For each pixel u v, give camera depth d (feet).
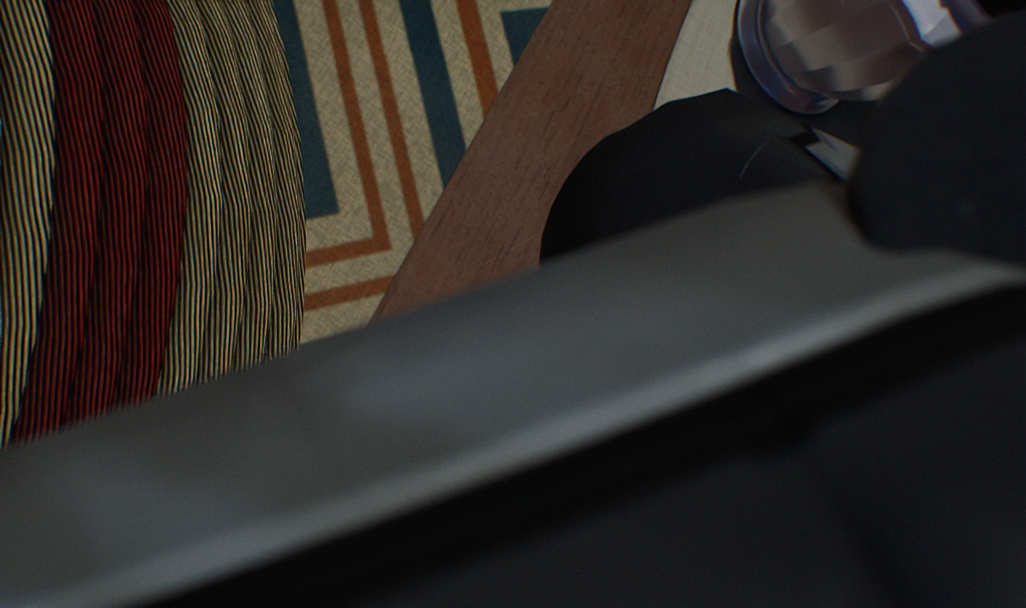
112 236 0.429
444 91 0.986
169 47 0.466
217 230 0.494
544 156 1.032
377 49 0.962
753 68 1.126
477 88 1.000
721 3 1.134
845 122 1.198
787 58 1.086
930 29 0.897
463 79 0.995
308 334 0.917
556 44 1.048
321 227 0.928
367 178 0.949
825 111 1.186
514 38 1.021
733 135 0.244
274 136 0.563
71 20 0.409
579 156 1.048
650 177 0.240
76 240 0.405
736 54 1.137
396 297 0.959
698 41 1.116
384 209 0.953
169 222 0.459
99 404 0.425
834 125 1.190
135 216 0.437
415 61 0.976
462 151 0.989
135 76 0.440
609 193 0.247
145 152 0.444
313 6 0.940
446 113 0.985
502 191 1.010
